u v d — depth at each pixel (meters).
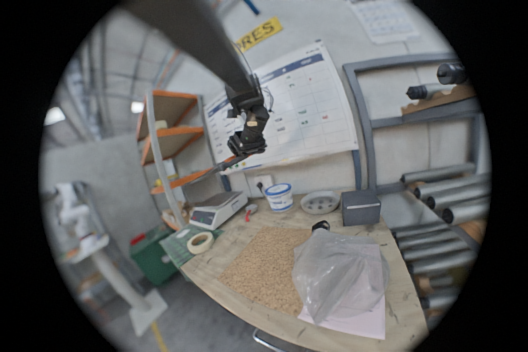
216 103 0.722
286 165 0.693
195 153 1.083
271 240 0.369
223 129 0.758
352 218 0.297
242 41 0.527
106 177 0.849
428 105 0.136
